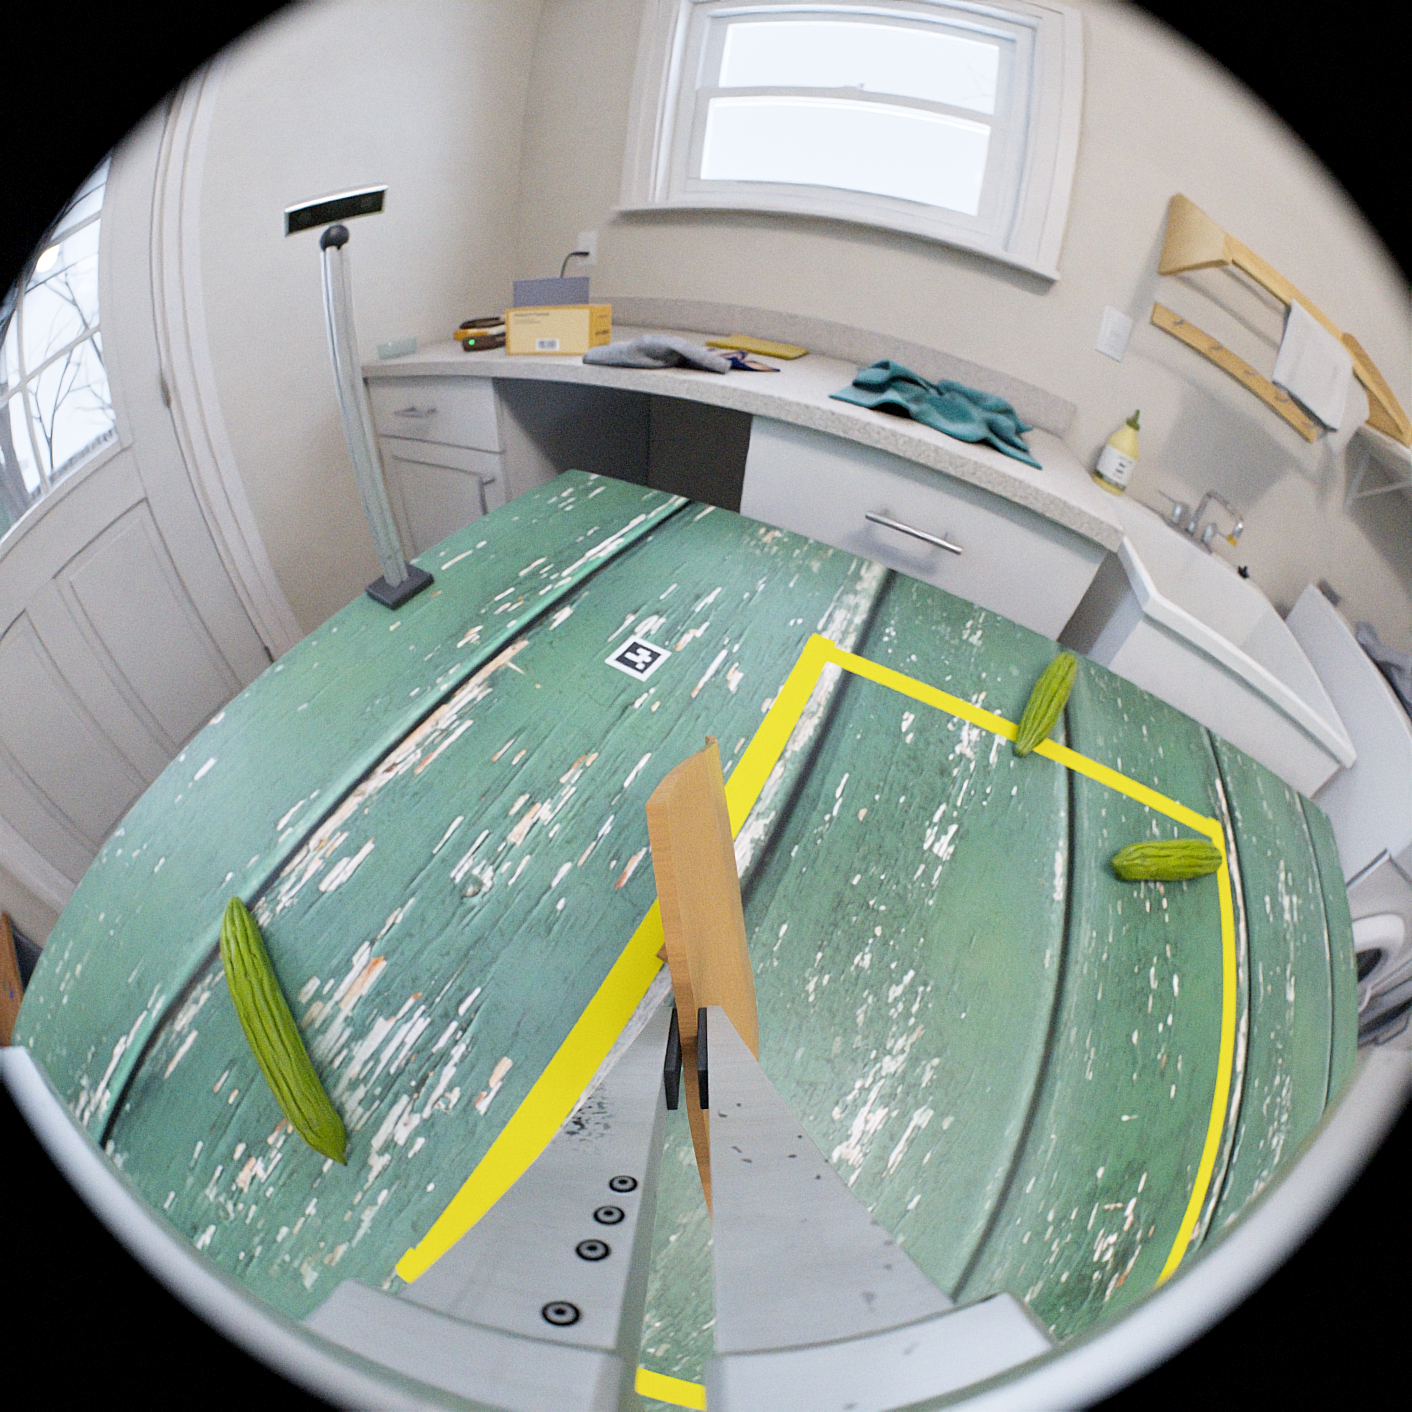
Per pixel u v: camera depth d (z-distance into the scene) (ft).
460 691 1.248
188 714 2.543
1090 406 2.483
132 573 1.736
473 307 3.513
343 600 3.839
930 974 0.850
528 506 1.996
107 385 0.912
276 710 1.112
